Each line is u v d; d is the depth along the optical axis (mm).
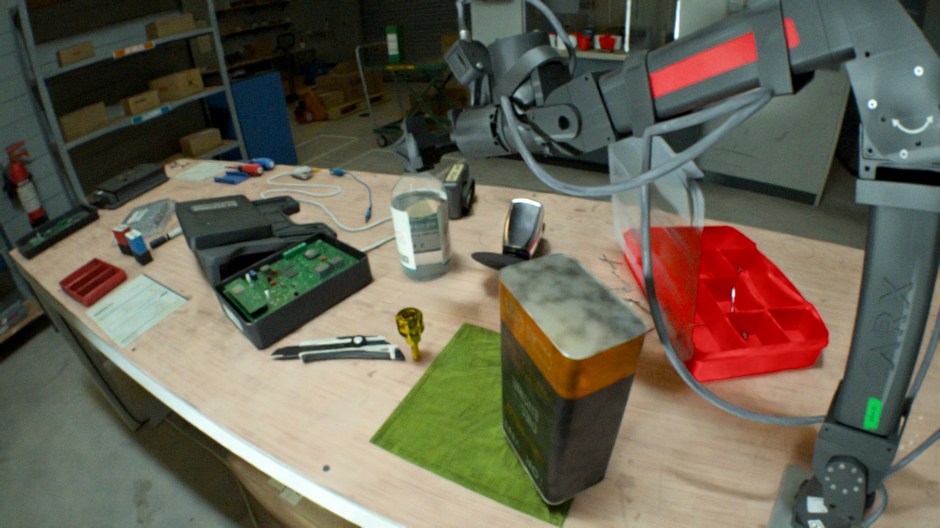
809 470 358
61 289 713
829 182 3102
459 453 423
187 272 744
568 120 365
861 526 279
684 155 244
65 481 1092
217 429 476
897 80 149
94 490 1088
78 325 678
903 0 2283
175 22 2053
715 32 230
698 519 339
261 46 5904
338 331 592
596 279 314
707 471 380
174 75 2147
